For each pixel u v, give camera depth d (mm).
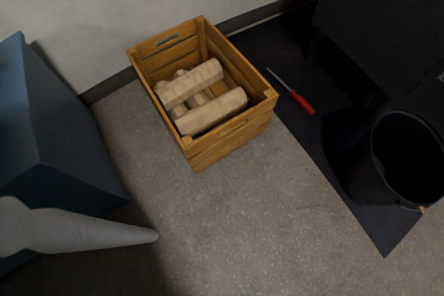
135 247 682
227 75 828
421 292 581
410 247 642
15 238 172
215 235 694
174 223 710
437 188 499
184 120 696
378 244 654
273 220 705
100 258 668
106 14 630
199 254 672
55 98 524
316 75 916
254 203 728
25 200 376
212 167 778
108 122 859
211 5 832
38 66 499
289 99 872
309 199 726
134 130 841
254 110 593
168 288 634
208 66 775
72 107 627
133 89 914
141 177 771
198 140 558
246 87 740
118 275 648
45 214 230
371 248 653
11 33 492
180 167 781
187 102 830
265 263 656
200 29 755
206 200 736
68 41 624
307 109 825
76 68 719
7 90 370
